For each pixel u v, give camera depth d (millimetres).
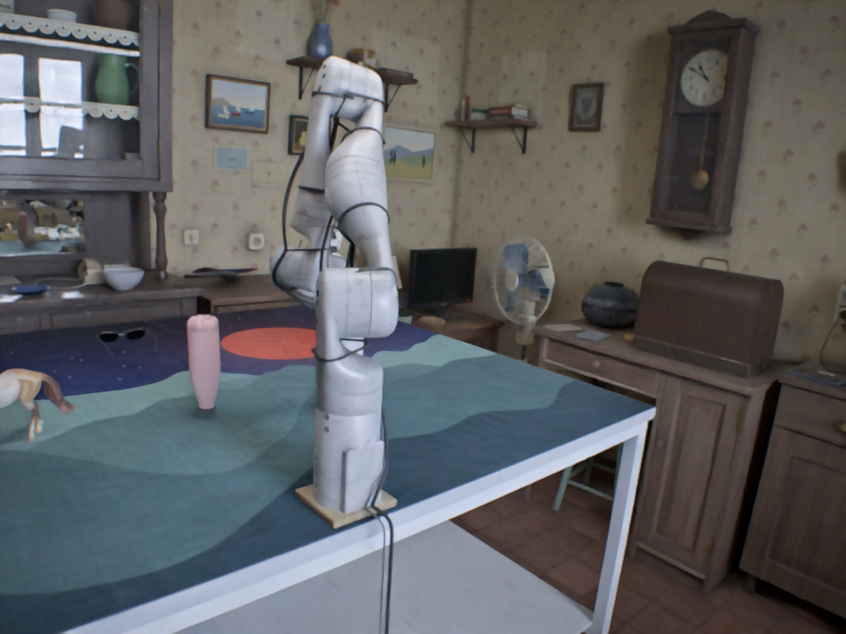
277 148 2565
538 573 2030
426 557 1713
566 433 1160
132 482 861
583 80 2611
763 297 1781
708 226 2126
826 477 1700
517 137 2933
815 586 1740
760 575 1872
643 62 2385
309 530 780
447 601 1530
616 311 2347
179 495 838
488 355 1671
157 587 643
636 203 2486
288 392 1280
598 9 2509
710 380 1836
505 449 1071
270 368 1430
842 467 1661
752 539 1885
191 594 650
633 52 2413
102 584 638
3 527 718
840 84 1854
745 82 2053
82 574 650
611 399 1372
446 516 936
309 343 1669
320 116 956
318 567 781
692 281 1959
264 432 1072
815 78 1910
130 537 729
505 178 3021
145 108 1901
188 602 649
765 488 1841
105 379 1272
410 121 2998
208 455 967
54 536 713
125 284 1844
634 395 2587
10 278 1916
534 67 2806
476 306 3275
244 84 2378
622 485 1377
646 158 2427
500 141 3019
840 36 1833
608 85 2520
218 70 2323
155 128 1937
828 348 1977
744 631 1768
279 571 726
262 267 2643
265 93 2447
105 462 912
